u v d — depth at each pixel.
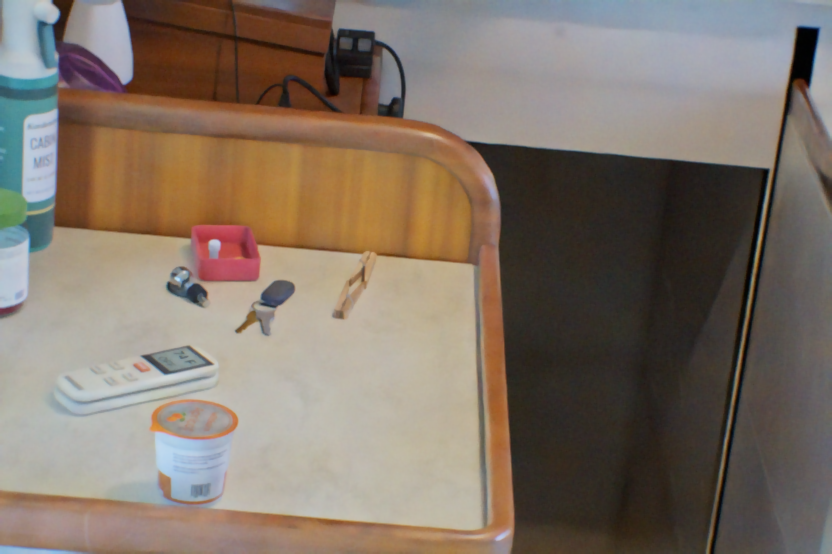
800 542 2.701
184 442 1.724
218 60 2.691
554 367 4.250
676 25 2.993
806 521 2.677
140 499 1.763
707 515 3.335
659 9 2.984
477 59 3.015
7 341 2.001
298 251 2.253
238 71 2.696
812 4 2.979
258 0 2.675
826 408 2.622
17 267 2.029
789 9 2.982
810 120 2.875
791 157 2.978
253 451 1.854
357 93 2.799
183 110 2.202
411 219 2.251
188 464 1.734
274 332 2.071
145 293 2.124
